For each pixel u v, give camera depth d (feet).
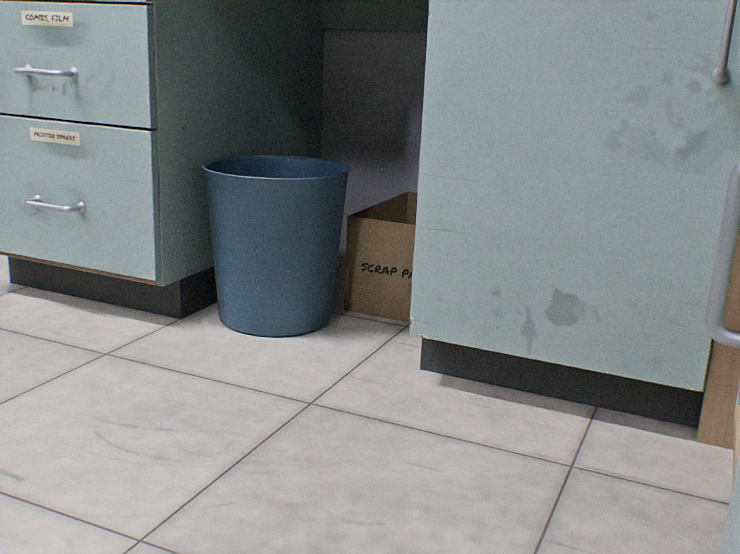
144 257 4.914
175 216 4.993
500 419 4.024
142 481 3.332
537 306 3.975
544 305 3.959
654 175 3.606
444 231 4.079
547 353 4.012
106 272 5.152
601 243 3.774
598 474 3.549
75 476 3.346
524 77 3.734
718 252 1.770
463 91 3.866
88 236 5.057
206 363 4.537
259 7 5.487
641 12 3.468
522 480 3.472
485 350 4.392
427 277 4.178
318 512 3.172
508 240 3.954
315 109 6.442
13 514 3.069
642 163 3.615
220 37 5.134
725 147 3.462
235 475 3.408
